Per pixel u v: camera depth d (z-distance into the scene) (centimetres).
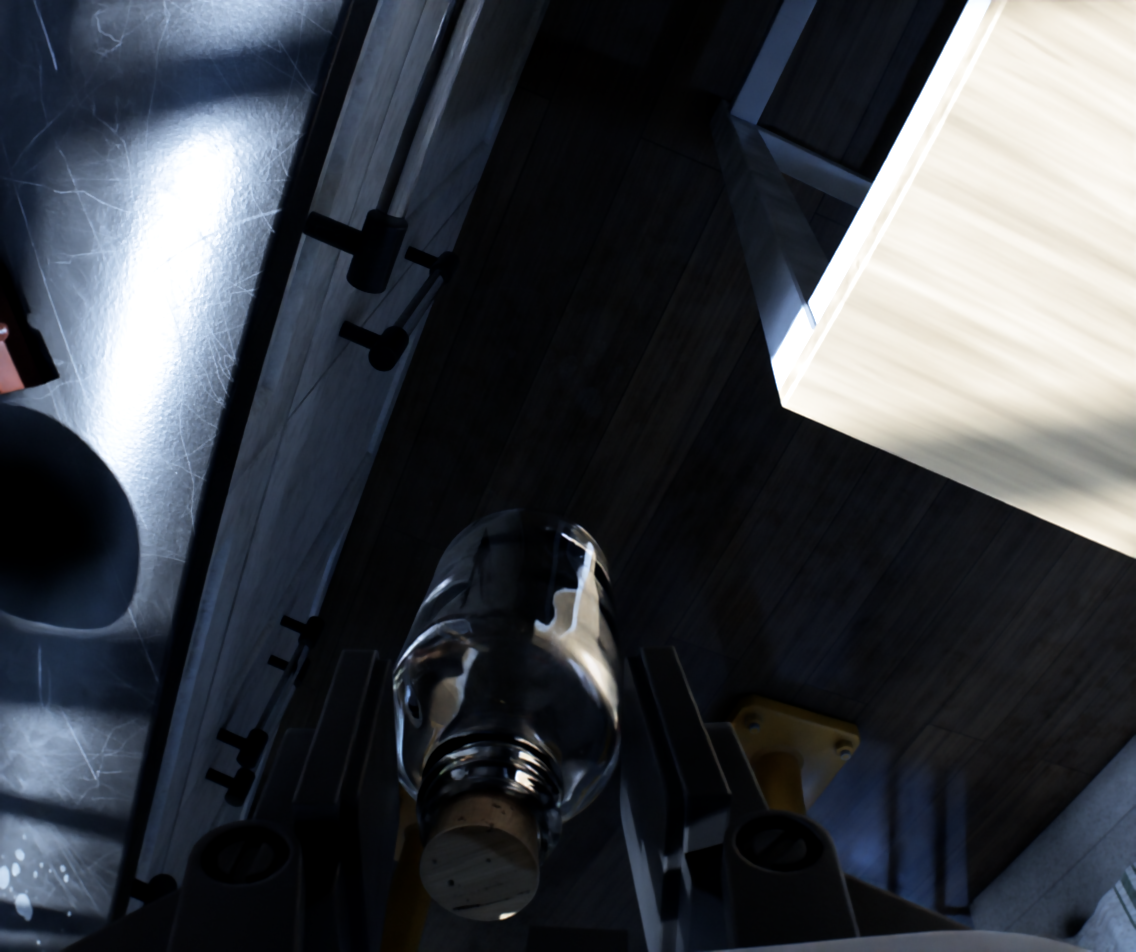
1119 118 36.5
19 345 30.9
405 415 136.2
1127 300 39.1
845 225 119.0
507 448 136.0
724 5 111.7
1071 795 148.4
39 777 40.1
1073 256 38.8
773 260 55.8
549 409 133.0
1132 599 133.1
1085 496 42.6
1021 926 146.0
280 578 84.1
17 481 33.5
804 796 149.6
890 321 40.9
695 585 140.5
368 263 40.3
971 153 37.9
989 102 37.1
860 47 111.3
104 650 36.1
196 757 68.5
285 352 47.1
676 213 121.2
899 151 41.9
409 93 50.8
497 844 10.3
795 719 143.8
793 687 145.5
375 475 140.4
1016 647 138.4
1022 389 41.2
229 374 30.5
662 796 9.9
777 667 144.4
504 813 10.7
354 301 61.1
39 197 29.2
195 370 30.7
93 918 44.0
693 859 9.4
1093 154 37.2
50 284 30.3
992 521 131.0
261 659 87.4
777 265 54.4
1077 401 41.0
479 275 127.4
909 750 148.0
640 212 121.8
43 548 34.5
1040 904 144.4
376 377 96.9
